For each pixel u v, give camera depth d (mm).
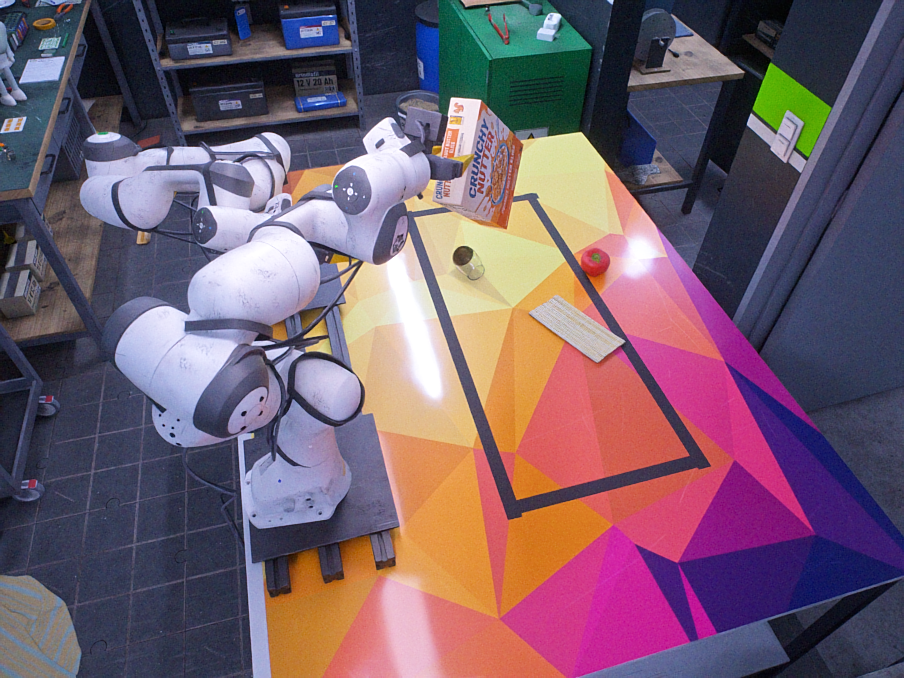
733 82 2951
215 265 778
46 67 2659
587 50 2663
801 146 1676
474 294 1839
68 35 2887
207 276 766
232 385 750
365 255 1042
